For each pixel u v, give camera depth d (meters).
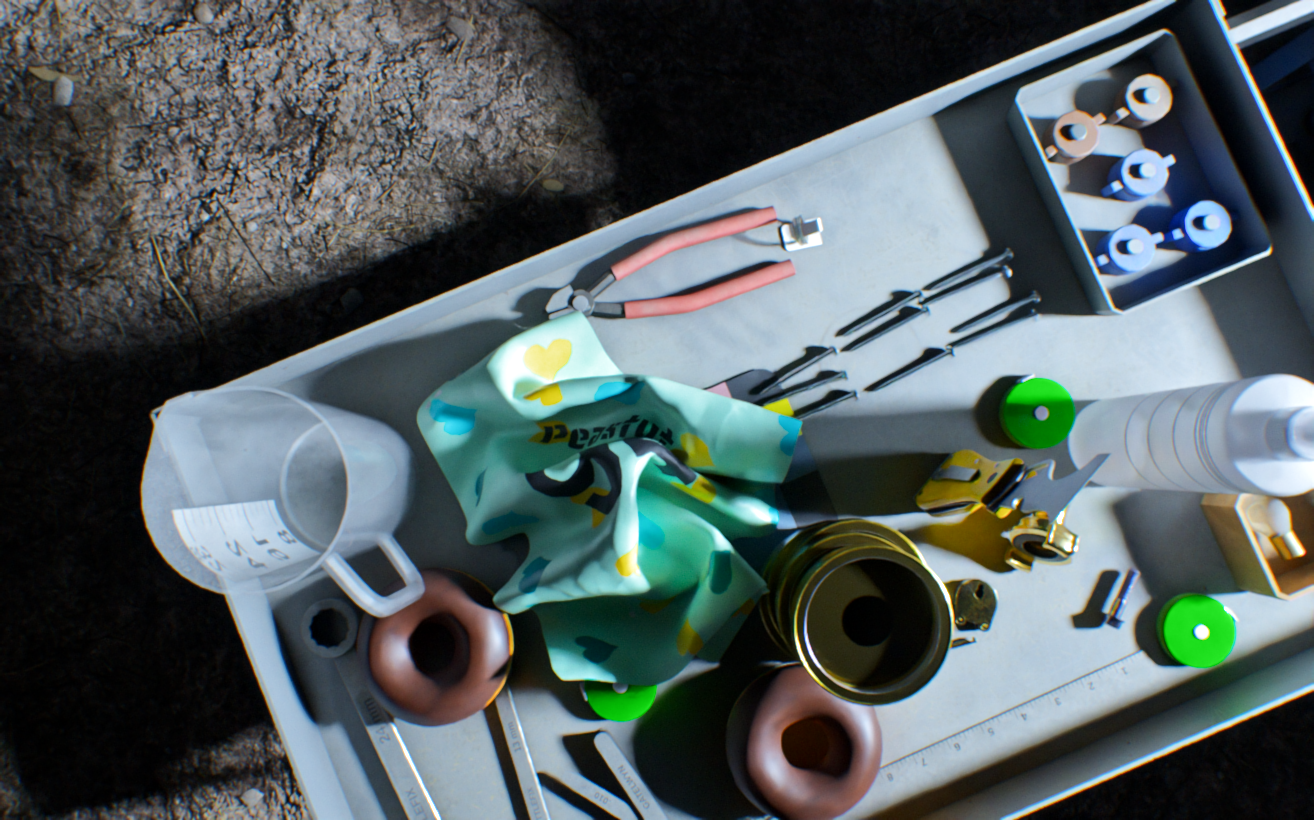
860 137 0.625
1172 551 0.627
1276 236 0.631
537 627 0.624
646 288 0.638
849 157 0.644
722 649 0.610
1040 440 0.621
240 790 1.414
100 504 1.440
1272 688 0.592
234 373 1.452
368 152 1.473
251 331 1.453
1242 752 1.417
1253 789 1.414
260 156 1.473
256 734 1.419
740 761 0.585
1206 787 1.414
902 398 0.634
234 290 1.460
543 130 1.475
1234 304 0.637
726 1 1.488
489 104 1.478
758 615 0.625
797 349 0.636
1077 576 0.626
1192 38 0.631
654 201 1.469
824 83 1.480
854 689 0.531
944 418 0.633
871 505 0.629
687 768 0.619
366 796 0.618
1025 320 0.631
